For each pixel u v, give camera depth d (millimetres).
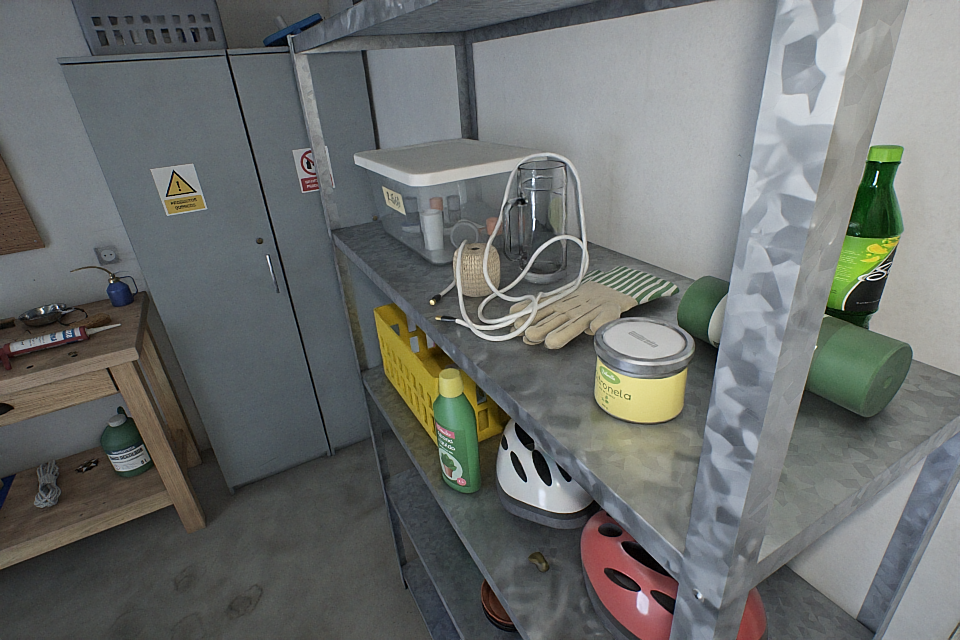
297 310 2062
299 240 1963
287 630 1669
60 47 1757
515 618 741
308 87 1076
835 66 189
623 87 819
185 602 1788
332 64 1795
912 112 501
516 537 861
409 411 1207
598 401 514
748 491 283
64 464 2148
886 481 427
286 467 2362
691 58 697
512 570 806
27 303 1974
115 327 1824
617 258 895
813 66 195
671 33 714
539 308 672
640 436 470
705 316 574
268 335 2041
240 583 1841
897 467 428
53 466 2043
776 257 230
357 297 2170
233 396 2063
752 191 231
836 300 526
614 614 686
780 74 207
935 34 470
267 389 2124
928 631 624
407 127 1690
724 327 266
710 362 574
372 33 1051
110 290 1971
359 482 2258
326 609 1725
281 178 1850
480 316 711
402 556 1744
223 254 1849
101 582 1888
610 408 496
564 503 824
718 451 293
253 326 1998
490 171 860
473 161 903
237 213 1822
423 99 1516
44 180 1865
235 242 1854
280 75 1730
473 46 1187
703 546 327
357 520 2064
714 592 330
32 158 1827
